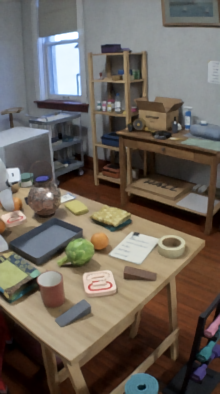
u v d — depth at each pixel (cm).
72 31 353.7
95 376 148.4
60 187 369.6
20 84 439.7
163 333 174.2
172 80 295.9
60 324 90.1
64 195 170.4
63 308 97.1
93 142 348.3
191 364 118.1
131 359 158.2
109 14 309.9
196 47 265.0
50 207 145.1
